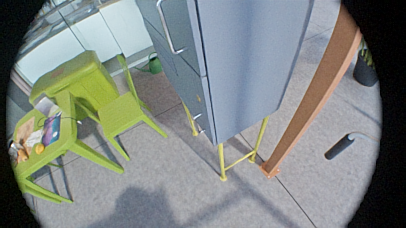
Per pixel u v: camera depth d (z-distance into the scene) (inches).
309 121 27.34
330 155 16.24
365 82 63.05
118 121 55.61
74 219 54.91
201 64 14.90
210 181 55.60
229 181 54.48
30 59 82.53
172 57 23.50
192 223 49.08
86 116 84.73
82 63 70.17
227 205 50.36
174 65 24.70
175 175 58.94
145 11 24.32
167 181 58.19
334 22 97.58
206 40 13.26
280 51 18.90
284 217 45.22
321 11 108.12
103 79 75.62
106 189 60.14
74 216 55.59
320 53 81.71
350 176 46.85
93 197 59.03
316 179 49.19
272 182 51.68
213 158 60.06
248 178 53.89
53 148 40.24
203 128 29.86
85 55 74.32
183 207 52.30
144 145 68.55
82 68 67.72
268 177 52.61
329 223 41.05
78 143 44.92
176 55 20.69
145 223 51.18
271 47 17.63
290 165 53.53
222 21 12.65
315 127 59.30
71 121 44.96
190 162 60.75
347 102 62.32
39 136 43.48
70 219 55.06
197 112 27.29
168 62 28.55
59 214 56.65
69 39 88.15
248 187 52.28
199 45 13.38
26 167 38.20
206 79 16.57
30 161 39.12
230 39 14.30
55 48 87.16
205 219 49.14
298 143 57.24
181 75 24.10
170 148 65.57
